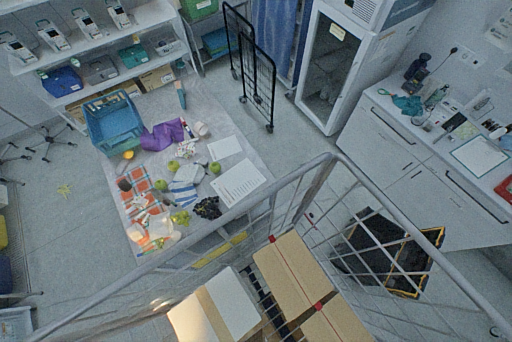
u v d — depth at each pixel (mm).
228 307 875
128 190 1366
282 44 2419
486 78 1581
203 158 1412
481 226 1518
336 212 2241
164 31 2730
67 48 2058
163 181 1329
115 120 1623
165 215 1288
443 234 1469
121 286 431
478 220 1515
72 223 2259
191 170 1360
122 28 2176
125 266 2062
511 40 1387
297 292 936
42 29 1876
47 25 1901
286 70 2619
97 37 2122
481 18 1453
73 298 1954
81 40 2136
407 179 1866
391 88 1780
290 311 906
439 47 1728
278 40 2434
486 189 1378
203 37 2967
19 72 1950
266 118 2807
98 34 2110
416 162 1706
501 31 1404
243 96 2777
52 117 2772
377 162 2071
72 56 2046
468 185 1453
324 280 953
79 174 2512
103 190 2415
